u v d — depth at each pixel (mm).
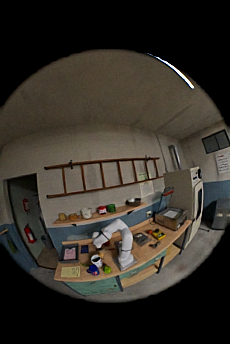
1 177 583
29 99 324
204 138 1121
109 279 363
